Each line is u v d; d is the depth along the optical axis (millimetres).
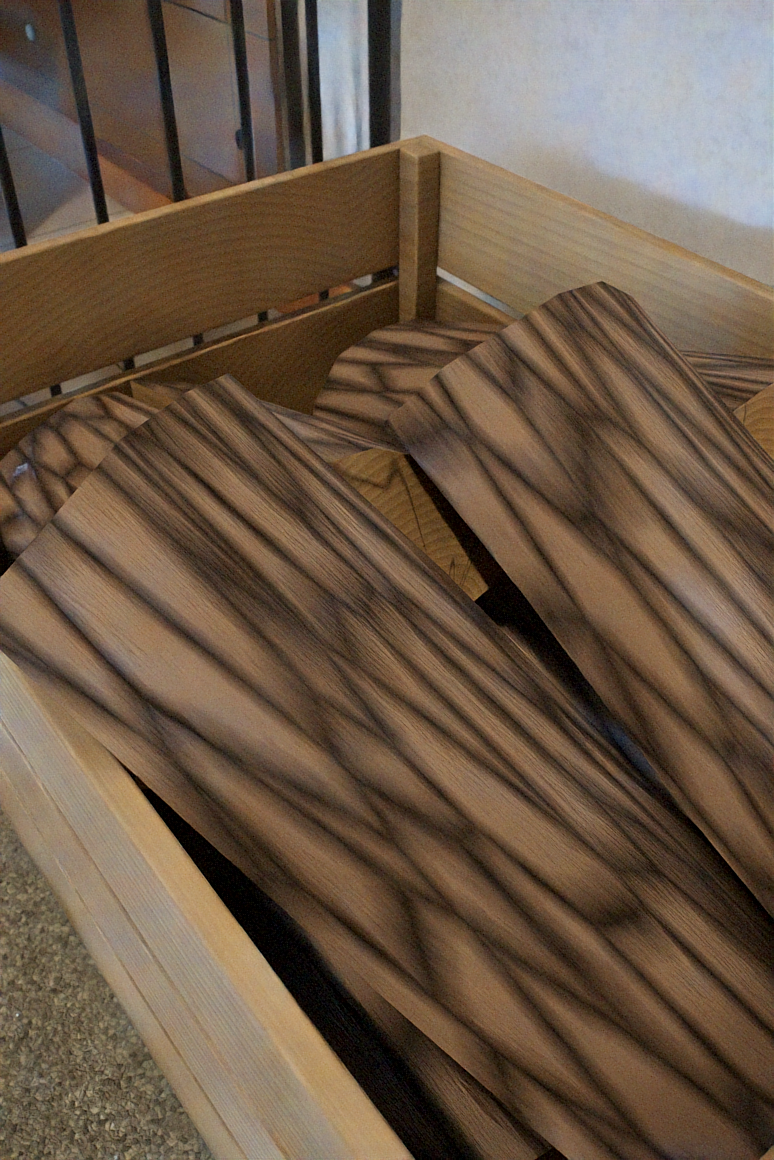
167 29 1008
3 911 608
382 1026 373
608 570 392
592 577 394
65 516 303
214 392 350
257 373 719
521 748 342
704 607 383
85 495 306
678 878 353
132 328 639
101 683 306
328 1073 244
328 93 910
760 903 364
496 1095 323
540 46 698
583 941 326
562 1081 323
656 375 431
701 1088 330
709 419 428
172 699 307
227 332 1088
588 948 326
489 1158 340
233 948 268
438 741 325
